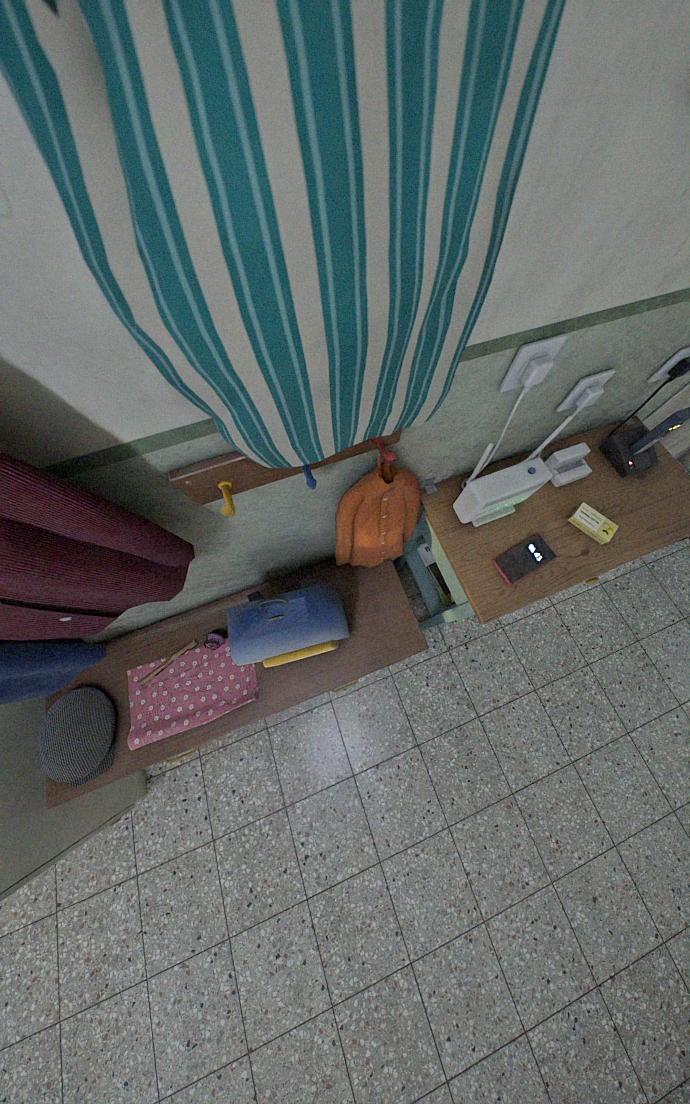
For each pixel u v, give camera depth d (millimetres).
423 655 1346
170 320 177
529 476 614
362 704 1277
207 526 565
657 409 875
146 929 1028
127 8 104
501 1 124
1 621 337
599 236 325
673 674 1320
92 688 850
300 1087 902
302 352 210
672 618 1406
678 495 755
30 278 202
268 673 889
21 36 102
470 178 173
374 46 120
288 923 1034
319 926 1032
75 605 399
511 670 1325
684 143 270
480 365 444
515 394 546
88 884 1069
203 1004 964
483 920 1038
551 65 198
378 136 139
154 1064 917
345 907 1050
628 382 663
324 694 1290
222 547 664
